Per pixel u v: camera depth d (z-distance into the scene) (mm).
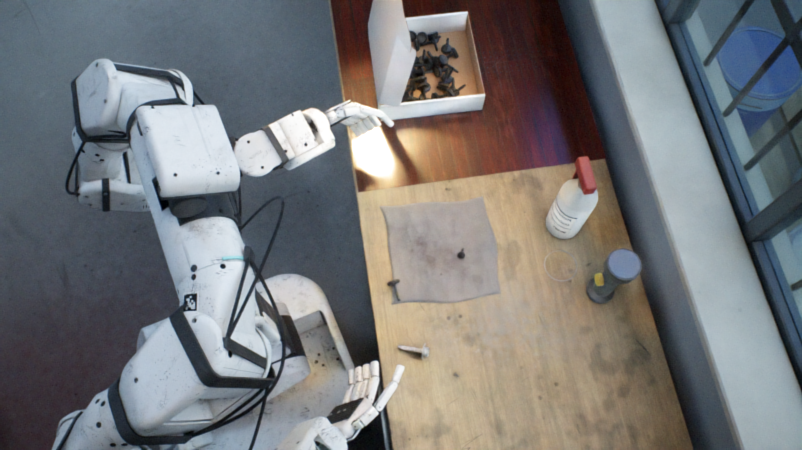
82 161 1155
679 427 1376
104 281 2405
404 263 1513
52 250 2451
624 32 1490
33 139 2628
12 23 2843
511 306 1475
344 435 1146
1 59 2773
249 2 2880
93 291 2391
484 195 1578
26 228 2485
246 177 2561
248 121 2655
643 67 1455
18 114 2672
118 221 2494
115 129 1024
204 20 2845
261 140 1281
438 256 1519
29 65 2761
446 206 1566
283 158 1284
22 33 2823
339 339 1940
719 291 1262
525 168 1603
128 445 881
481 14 1777
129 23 2840
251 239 2464
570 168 1604
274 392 1769
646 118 1406
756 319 1241
